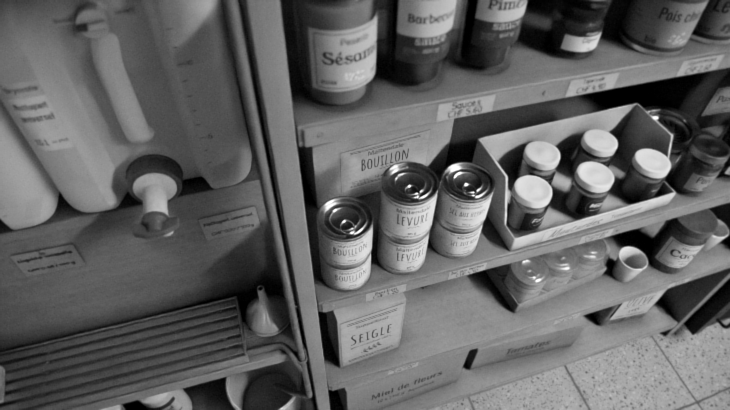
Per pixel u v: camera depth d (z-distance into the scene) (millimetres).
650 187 776
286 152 469
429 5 417
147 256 710
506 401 1303
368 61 439
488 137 772
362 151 750
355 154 749
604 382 1335
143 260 713
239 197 677
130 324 792
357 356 936
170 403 1087
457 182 674
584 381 1337
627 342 1331
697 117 918
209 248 737
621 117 846
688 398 1302
